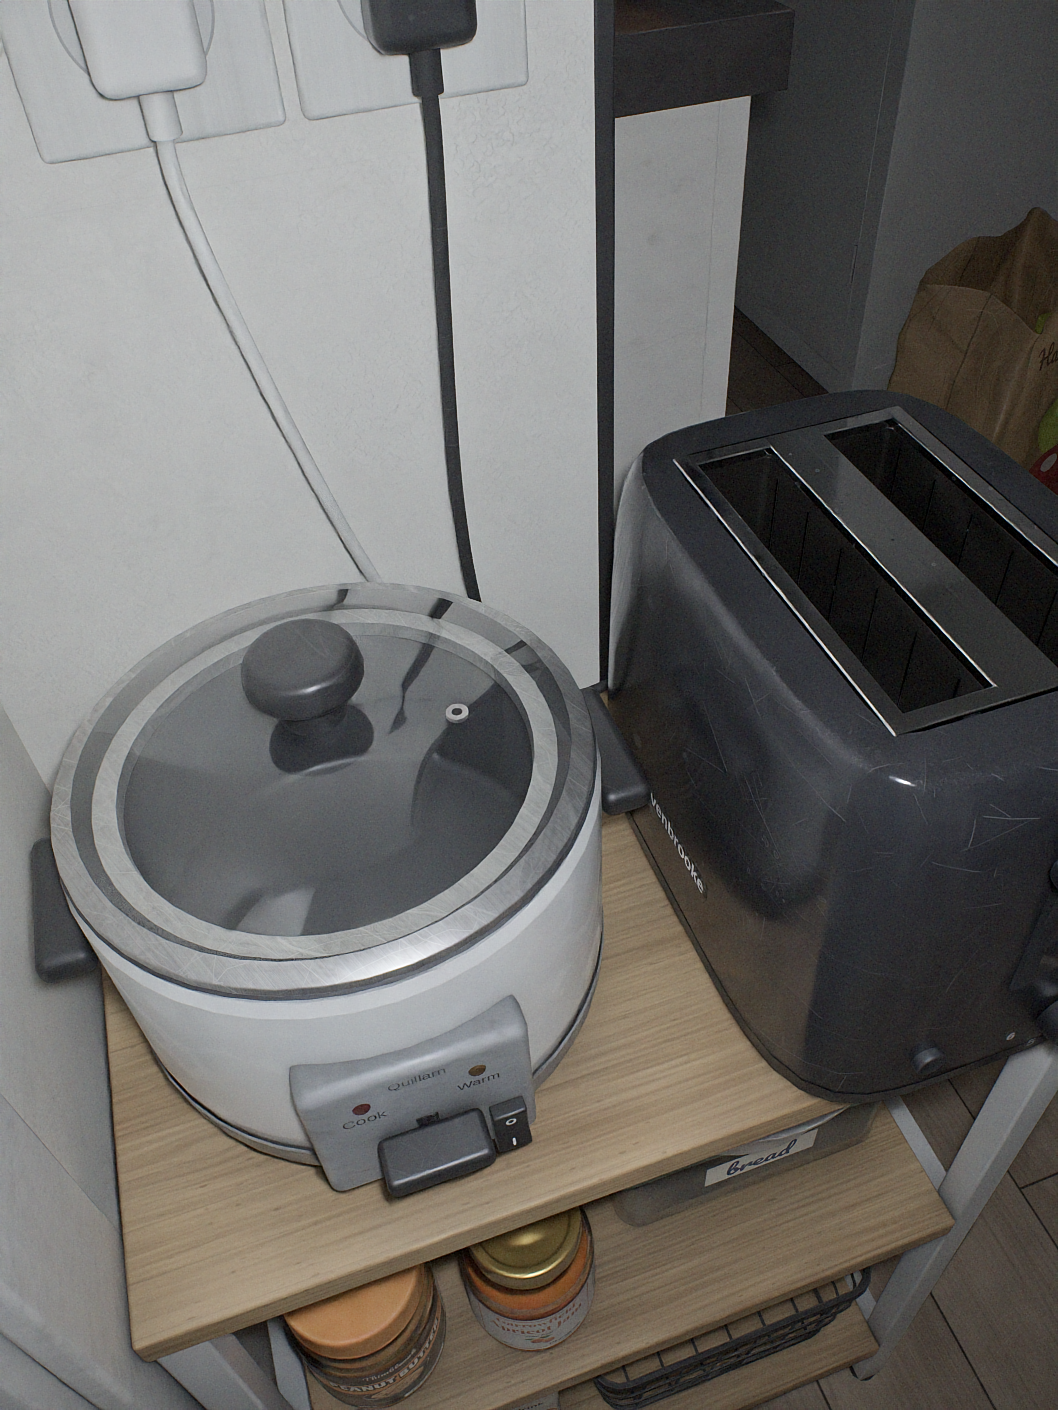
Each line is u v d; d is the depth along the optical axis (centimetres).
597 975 46.0
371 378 47.3
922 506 45.7
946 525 44.5
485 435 51.0
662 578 42.0
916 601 37.9
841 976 38.3
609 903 52.1
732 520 41.6
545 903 36.7
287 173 40.7
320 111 38.9
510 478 53.0
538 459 52.8
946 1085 109.1
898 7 139.4
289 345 45.1
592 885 41.1
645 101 57.0
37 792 54.3
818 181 167.3
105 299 41.6
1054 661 40.3
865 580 40.7
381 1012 34.7
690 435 46.1
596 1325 62.6
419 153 41.8
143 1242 42.3
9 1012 41.3
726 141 60.1
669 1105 45.1
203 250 39.1
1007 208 161.4
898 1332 82.6
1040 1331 93.4
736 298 202.5
